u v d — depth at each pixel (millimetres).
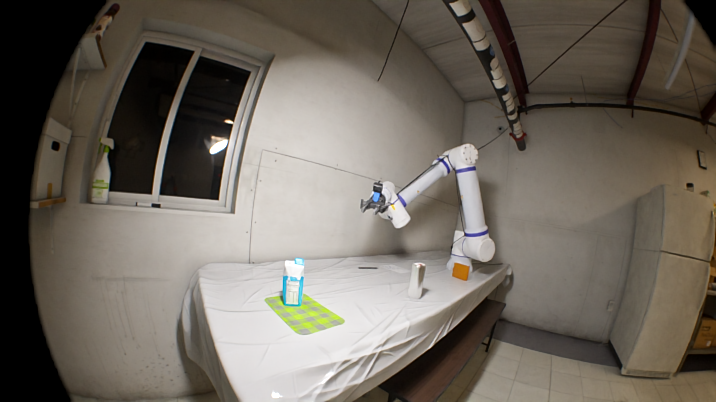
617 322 1491
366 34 1312
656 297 890
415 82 1890
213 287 587
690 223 674
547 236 2223
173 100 564
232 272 786
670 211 842
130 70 290
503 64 1888
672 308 744
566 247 2076
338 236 1396
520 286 2383
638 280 1254
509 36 1445
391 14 1403
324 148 1207
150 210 531
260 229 982
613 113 1612
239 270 827
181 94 586
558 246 2136
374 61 1442
